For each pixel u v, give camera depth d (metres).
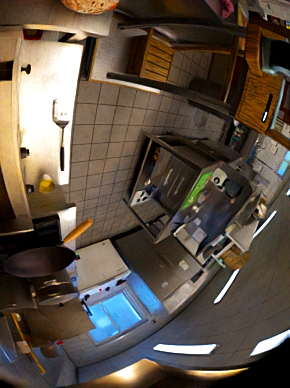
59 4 0.209
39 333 0.681
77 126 1.340
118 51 0.964
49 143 0.602
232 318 0.612
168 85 0.711
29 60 0.390
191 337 0.770
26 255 0.604
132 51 0.987
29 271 0.596
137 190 2.053
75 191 1.750
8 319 0.511
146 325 1.724
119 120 1.535
